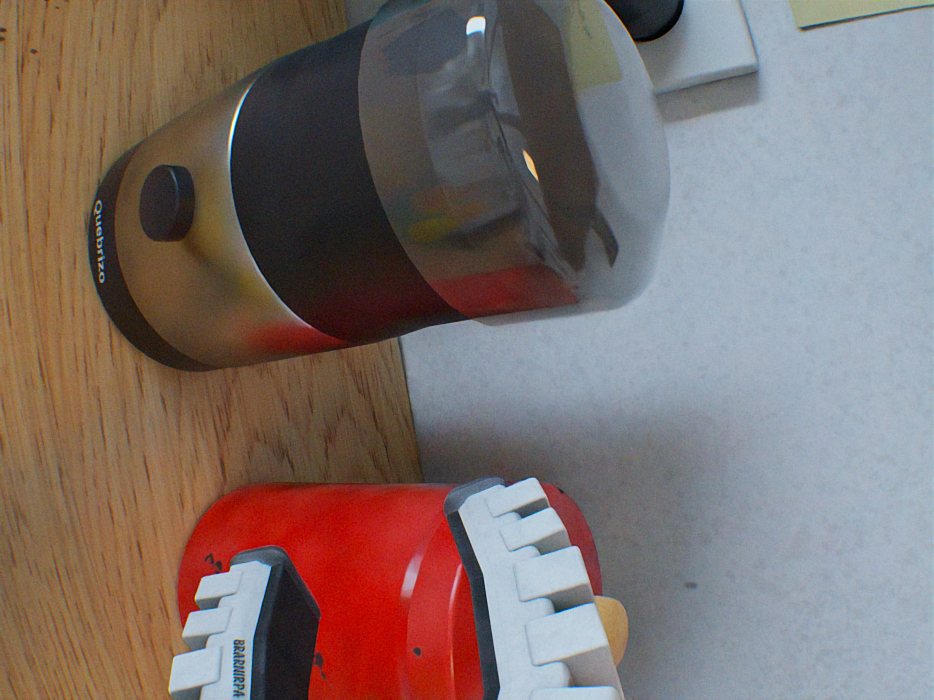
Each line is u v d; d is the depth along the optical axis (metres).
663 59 0.271
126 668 0.222
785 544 0.282
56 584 0.206
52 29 0.220
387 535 0.206
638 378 0.310
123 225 0.210
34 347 0.212
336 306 0.188
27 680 0.188
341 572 0.204
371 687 0.189
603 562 0.331
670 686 0.319
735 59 0.255
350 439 0.336
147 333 0.228
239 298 0.195
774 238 0.269
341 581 0.202
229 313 0.202
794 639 0.283
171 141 0.202
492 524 0.132
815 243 0.260
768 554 0.286
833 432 0.266
